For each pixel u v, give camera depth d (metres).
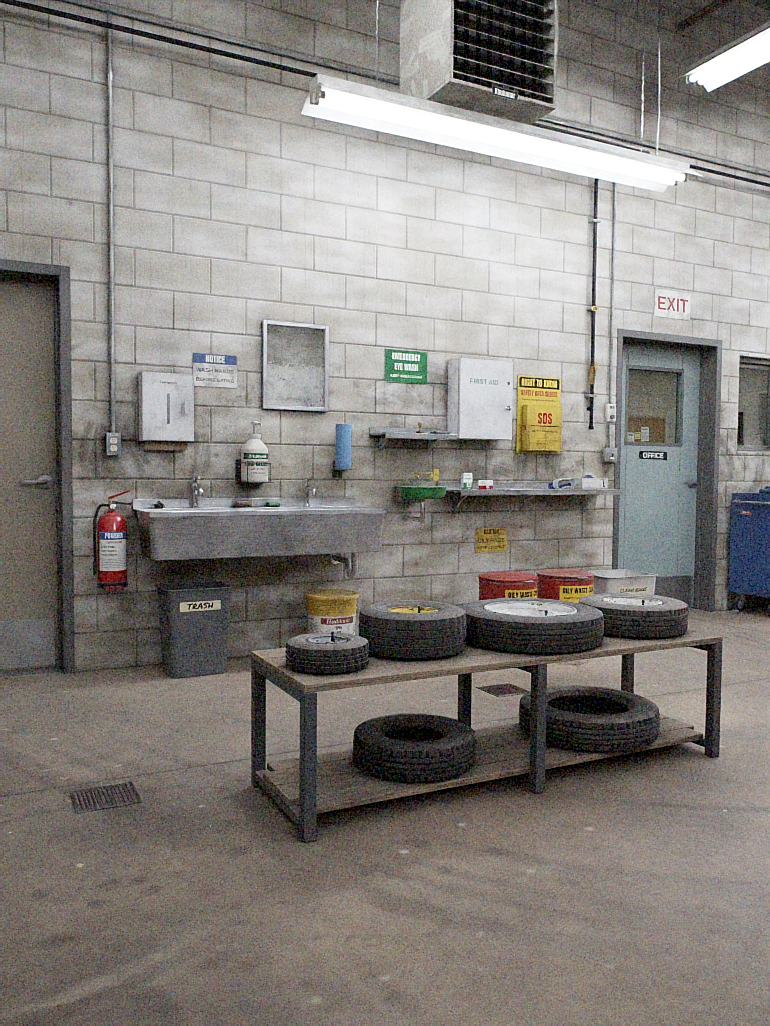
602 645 2.943
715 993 1.712
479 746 2.987
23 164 4.124
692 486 6.515
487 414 5.263
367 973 1.770
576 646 2.793
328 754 2.888
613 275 5.844
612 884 2.162
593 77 5.702
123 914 1.995
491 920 1.983
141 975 1.756
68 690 4.005
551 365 5.661
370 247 5.004
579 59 5.639
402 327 5.128
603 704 3.385
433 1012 1.644
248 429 4.715
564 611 3.076
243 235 4.647
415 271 5.150
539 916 2.003
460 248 5.288
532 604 3.165
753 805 2.687
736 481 6.540
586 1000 1.686
